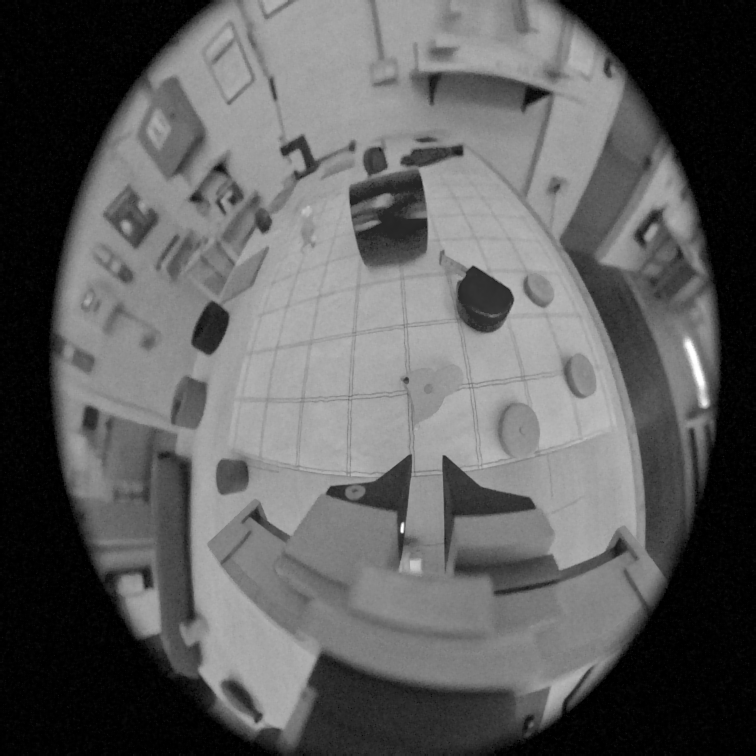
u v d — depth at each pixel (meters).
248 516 0.057
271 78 0.277
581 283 0.185
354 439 0.183
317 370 0.224
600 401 0.127
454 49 0.241
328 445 0.186
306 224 0.394
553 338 0.171
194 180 0.587
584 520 0.093
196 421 0.238
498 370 0.176
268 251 0.407
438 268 0.244
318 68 0.378
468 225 0.272
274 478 0.184
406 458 0.109
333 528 0.050
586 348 0.154
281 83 0.389
